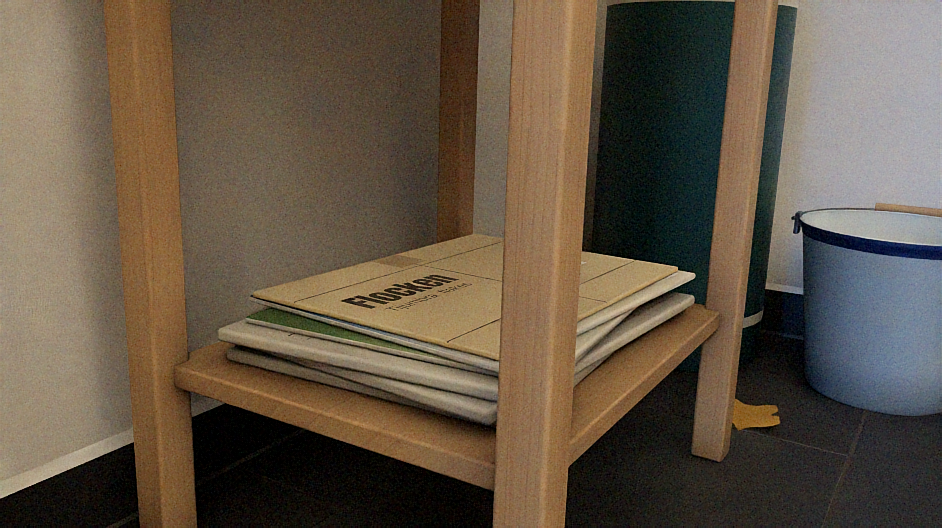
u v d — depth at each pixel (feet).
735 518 2.044
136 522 1.947
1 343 1.648
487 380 1.471
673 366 1.923
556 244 1.159
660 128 2.865
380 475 2.204
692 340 2.037
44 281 1.707
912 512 2.098
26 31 1.601
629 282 2.002
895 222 3.061
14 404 1.689
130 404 1.935
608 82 3.044
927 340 2.598
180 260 1.708
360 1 2.430
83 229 1.766
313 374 1.655
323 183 2.405
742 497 2.147
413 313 1.699
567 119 1.123
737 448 2.428
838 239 2.643
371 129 2.561
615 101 2.998
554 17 1.097
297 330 1.682
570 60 1.104
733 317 2.233
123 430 1.929
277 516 1.991
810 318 2.859
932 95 3.068
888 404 2.691
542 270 1.176
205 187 2.034
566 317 1.218
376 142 2.591
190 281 2.036
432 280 1.965
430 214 2.915
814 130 3.302
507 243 1.198
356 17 2.425
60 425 1.786
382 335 1.613
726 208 2.190
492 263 2.154
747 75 2.101
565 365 1.241
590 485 2.185
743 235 2.180
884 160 3.191
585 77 1.153
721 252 2.218
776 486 2.210
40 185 1.670
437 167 2.910
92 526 1.867
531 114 1.141
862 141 3.219
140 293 1.671
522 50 1.130
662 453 2.382
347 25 2.396
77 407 1.816
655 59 2.834
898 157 3.164
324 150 2.388
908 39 3.076
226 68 2.036
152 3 1.564
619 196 3.024
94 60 1.732
